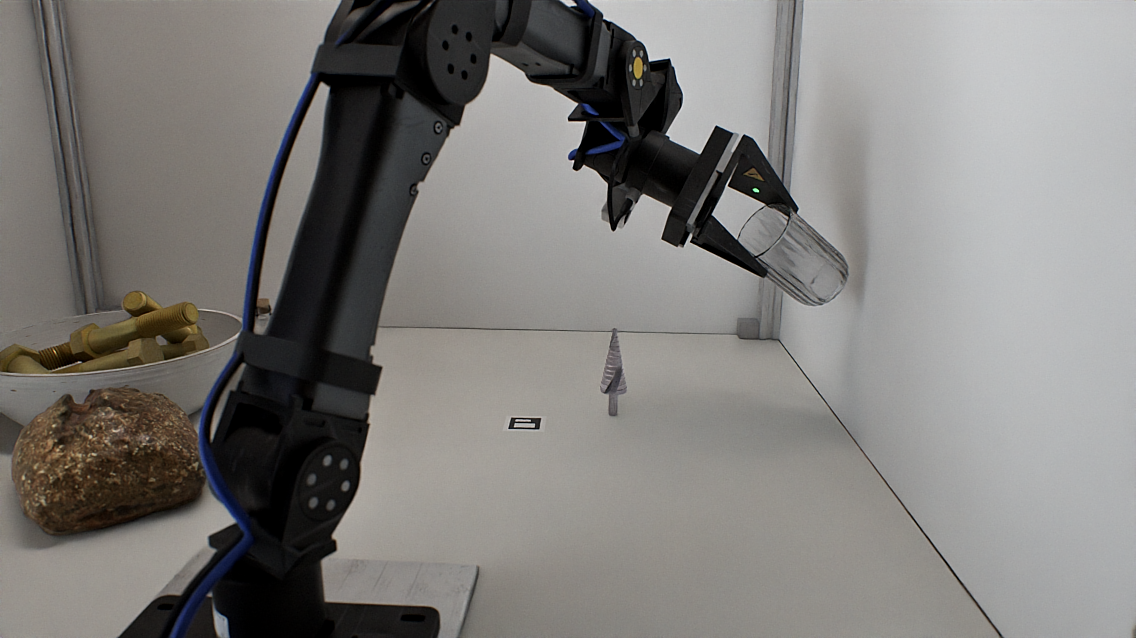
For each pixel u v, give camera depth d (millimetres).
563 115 1141
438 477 716
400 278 1218
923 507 624
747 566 574
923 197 637
